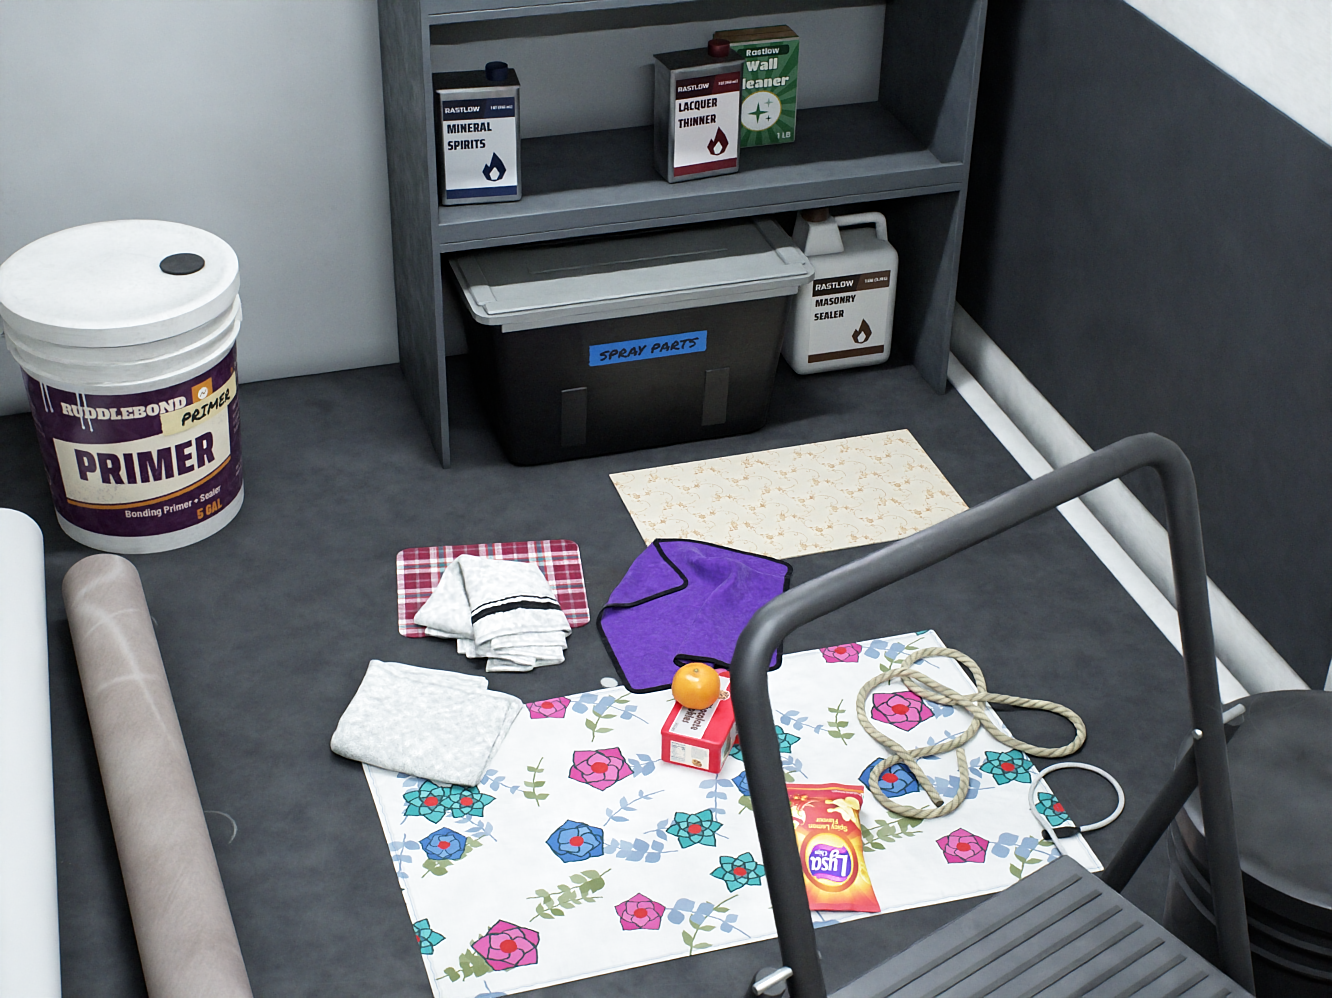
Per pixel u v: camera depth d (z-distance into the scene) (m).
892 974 1.563
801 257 2.985
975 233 3.212
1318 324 2.358
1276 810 1.878
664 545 2.851
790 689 2.595
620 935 2.230
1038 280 3.027
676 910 2.264
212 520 2.848
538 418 2.969
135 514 2.777
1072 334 2.949
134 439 2.705
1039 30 2.903
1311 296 2.363
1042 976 1.565
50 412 2.706
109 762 2.332
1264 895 1.801
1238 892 1.554
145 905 2.137
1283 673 2.554
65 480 2.772
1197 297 2.604
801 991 1.308
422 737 2.452
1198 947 1.920
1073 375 2.965
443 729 2.470
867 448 3.083
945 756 2.493
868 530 2.898
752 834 2.369
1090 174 2.824
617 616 2.715
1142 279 2.731
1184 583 1.477
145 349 2.633
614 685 2.596
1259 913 1.828
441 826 2.370
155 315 2.616
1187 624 1.488
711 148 2.985
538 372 2.916
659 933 2.234
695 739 2.436
